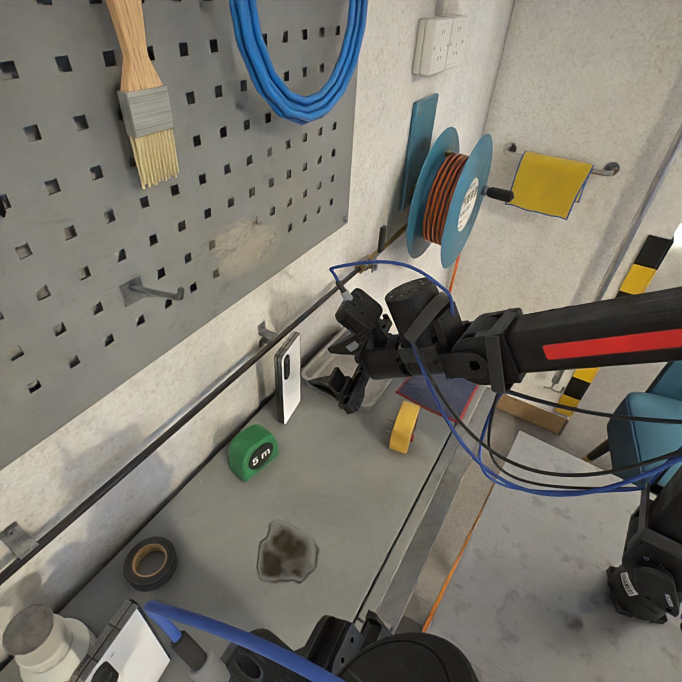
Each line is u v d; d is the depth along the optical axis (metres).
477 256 1.677
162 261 0.458
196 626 0.145
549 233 1.496
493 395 0.837
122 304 0.434
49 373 0.393
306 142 0.597
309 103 0.493
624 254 1.365
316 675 0.122
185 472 0.673
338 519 0.628
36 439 0.406
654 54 1.133
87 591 0.544
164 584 0.552
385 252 1.071
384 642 0.177
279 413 0.737
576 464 0.707
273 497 0.651
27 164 0.318
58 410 0.415
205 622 0.143
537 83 1.293
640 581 0.485
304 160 0.609
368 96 0.735
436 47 0.812
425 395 0.819
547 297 1.618
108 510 0.555
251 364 0.661
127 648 0.399
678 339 0.356
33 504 0.454
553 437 1.895
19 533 0.449
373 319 0.546
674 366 1.464
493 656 0.502
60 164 0.337
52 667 0.426
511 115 1.371
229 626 0.138
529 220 1.508
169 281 0.476
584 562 0.587
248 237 0.563
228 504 0.639
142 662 0.433
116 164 0.376
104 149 0.362
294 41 0.507
